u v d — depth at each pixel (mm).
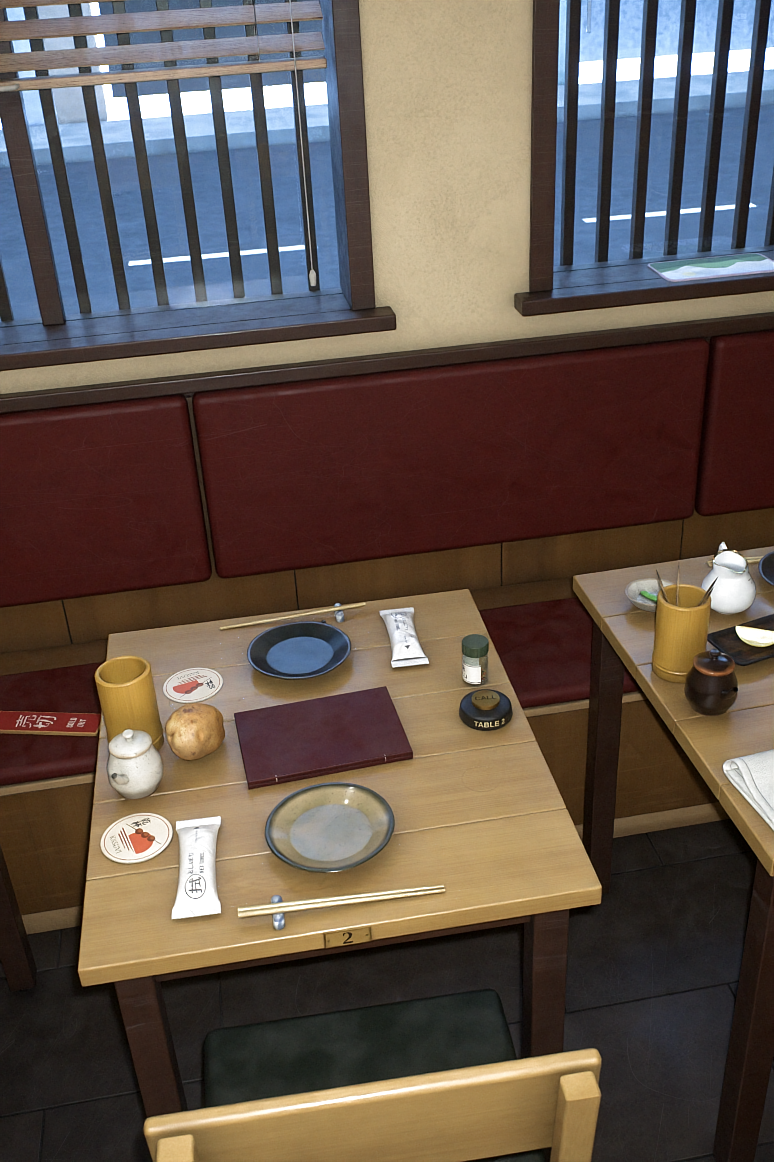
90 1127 1866
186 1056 1974
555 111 2027
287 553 2320
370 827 1417
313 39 1968
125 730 1478
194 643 1819
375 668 1733
